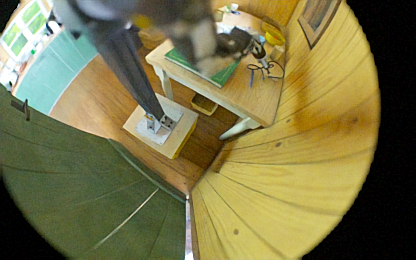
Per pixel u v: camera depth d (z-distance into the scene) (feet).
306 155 0.518
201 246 0.609
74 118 4.087
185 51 0.527
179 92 4.415
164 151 2.150
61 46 3.260
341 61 0.316
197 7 0.336
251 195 0.821
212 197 1.541
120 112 4.156
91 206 0.639
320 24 0.572
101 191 0.981
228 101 1.538
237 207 0.844
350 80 0.227
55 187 0.457
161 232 0.865
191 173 3.306
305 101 0.821
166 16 0.236
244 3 2.675
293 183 0.477
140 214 1.044
